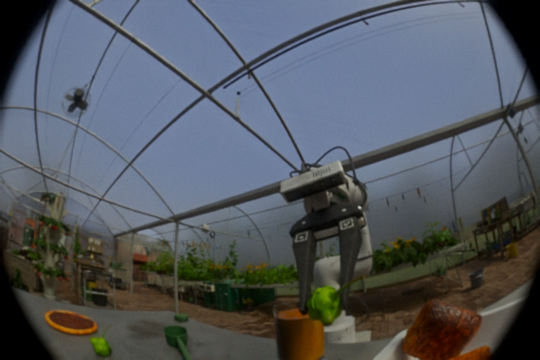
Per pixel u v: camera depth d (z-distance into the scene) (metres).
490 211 2.484
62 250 1.038
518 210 1.926
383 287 4.131
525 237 1.423
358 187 0.332
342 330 0.375
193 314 3.213
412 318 1.592
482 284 1.285
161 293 5.420
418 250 2.316
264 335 2.169
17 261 0.656
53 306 0.182
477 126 1.348
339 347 0.257
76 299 1.854
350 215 0.232
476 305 0.945
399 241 2.528
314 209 0.269
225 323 2.772
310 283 0.184
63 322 0.140
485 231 2.329
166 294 5.380
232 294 3.927
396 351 0.132
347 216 0.234
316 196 0.265
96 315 0.282
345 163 2.174
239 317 3.239
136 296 3.991
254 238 5.924
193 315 3.135
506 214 1.725
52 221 1.005
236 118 1.300
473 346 0.071
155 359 0.187
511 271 0.926
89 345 0.134
